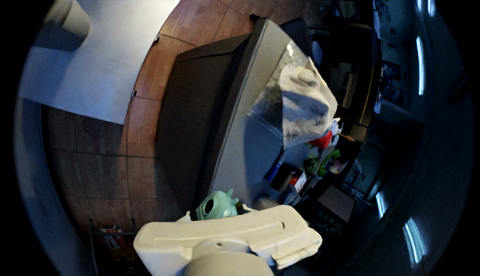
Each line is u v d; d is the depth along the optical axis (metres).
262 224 0.143
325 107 0.213
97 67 0.171
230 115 0.257
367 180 4.664
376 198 3.694
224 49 0.330
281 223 0.142
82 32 0.087
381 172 4.056
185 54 0.568
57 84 0.095
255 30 0.231
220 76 0.326
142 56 0.238
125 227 0.842
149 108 0.763
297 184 0.455
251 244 0.110
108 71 0.196
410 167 1.697
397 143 3.790
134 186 0.842
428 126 1.267
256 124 0.304
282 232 0.122
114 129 0.642
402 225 1.131
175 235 0.122
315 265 2.716
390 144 4.059
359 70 0.902
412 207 1.108
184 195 0.426
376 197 3.779
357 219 4.625
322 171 0.827
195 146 0.382
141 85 0.675
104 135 0.601
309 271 2.500
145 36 0.220
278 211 0.167
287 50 0.268
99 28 0.129
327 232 4.233
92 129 0.529
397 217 1.511
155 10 0.199
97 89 0.191
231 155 0.291
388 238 1.343
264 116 0.283
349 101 0.938
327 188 0.809
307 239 0.116
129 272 0.643
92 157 0.562
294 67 0.233
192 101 0.424
